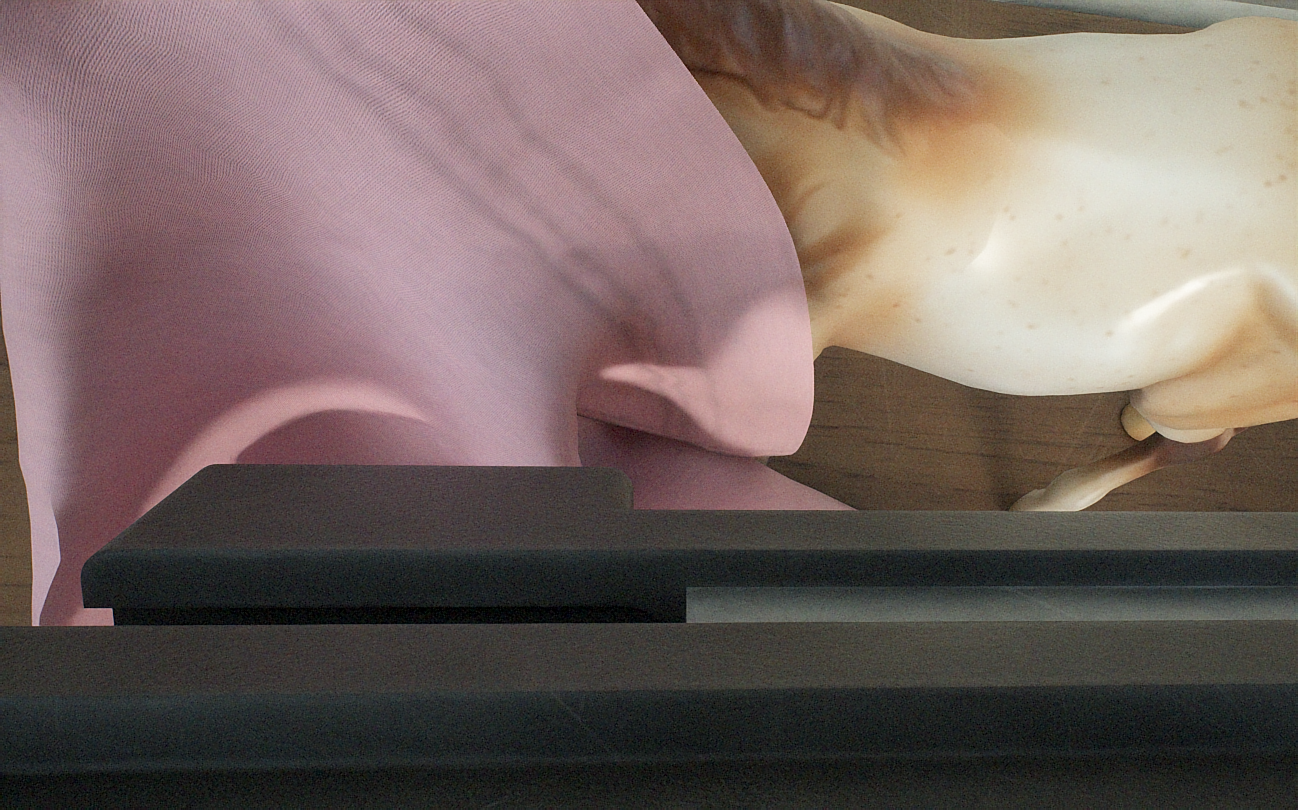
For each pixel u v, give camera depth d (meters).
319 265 0.117
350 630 0.058
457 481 0.080
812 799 0.051
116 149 0.093
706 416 0.181
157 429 0.123
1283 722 0.057
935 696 0.054
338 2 0.090
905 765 0.054
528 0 0.097
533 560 0.069
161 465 0.128
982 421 0.255
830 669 0.056
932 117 0.127
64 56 0.085
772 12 0.112
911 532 0.074
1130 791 0.053
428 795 0.051
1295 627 0.062
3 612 0.204
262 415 0.141
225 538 0.069
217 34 0.090
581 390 0.186
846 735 0.055
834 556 0.071
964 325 0.145
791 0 0.114
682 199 0.118
